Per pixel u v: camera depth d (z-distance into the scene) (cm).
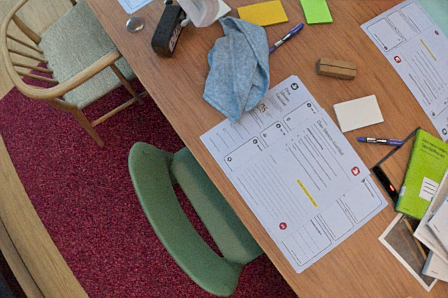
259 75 91.3
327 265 85.9
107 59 97.3
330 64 89.7
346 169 88.9
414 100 91.7
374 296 84.8
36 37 120.6
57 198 161.1
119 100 166.7
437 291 84.6
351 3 95.6
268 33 93.8
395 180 88.7
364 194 88.2
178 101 91.2
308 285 85.3
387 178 88.9
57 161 163.1
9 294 116.5
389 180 88.7
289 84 91.8
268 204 87.7
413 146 88.9
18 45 173.7
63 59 123.4
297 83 91.8
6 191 162.5
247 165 88.9
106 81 121.9
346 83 92.1
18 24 106.5
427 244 83.2
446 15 125.0
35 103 166.9
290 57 92.9
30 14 176.7
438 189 85.2
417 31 94.7
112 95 167.6
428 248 86.2
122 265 157.1
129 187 161.6
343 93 91.7
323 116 90.6
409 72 92.6
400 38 94.2
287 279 85.5
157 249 157.9
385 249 86.4
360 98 90.5
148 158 93.1
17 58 172.5
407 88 92.2
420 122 90.9
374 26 94.5
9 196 162.2
